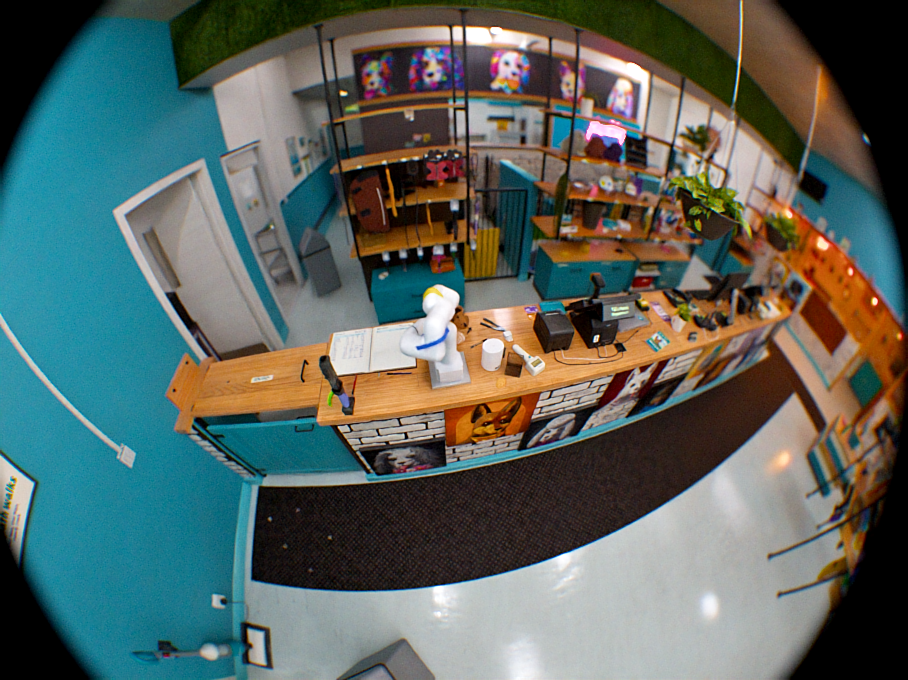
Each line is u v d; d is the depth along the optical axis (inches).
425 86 125.60
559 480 71.02
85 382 21.13
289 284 149.58
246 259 86.80
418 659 39.82
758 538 38.01
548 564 55.68
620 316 47.31
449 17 45.79
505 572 55.75
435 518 67.02
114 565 15.57
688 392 79.30
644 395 66.60
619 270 114.13
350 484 73.92
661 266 117.26
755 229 99.93
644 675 26.57
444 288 43.50
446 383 51.00
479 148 159.05
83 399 20.15
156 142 33.49
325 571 56.28
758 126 47.33
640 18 33.72
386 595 52.96
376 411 48.42
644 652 31.62
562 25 42.11
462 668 39.14
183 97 37.13
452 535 63.63
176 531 35.52
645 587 44.71
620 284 120.97
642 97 124.83
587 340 54.63
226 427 51.89
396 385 52.06
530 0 36.81
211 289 82.13
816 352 70.73
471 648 42.80
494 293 130.07
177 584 28.57
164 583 25.29
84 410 20.01
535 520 64.24
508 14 41.19
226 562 47.56
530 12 39.36
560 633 42.34
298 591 51.50
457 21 49.09
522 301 125.27
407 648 40.76
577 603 46.99
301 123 135.33
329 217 204.93
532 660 38.58
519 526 63.69
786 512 37.01
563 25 41.93
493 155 162.32
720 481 57.69
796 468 45.12
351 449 59.47
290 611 47.13
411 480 74.68
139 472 30.76
